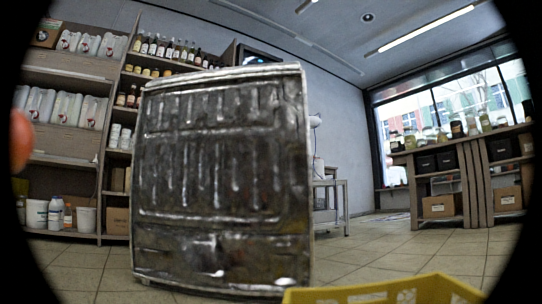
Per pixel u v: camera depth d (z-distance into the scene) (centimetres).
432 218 157.6
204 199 77.6
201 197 78.1
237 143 81.9
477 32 221.2
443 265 76.4
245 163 79.1
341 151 354.8
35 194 114.3
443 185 287.8
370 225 240.8
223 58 238.3
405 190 343.8
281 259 73.3
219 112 85.4
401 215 288.1
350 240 170.2
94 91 146.0
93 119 134.8
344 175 347.8
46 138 111.7
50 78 114.2
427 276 40.5
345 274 92.1
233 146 81.1
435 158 169.6
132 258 74.0
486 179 123.4
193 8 226.2
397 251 116.6
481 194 125.2
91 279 64.3
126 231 130.3
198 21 244.0
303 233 72.9
